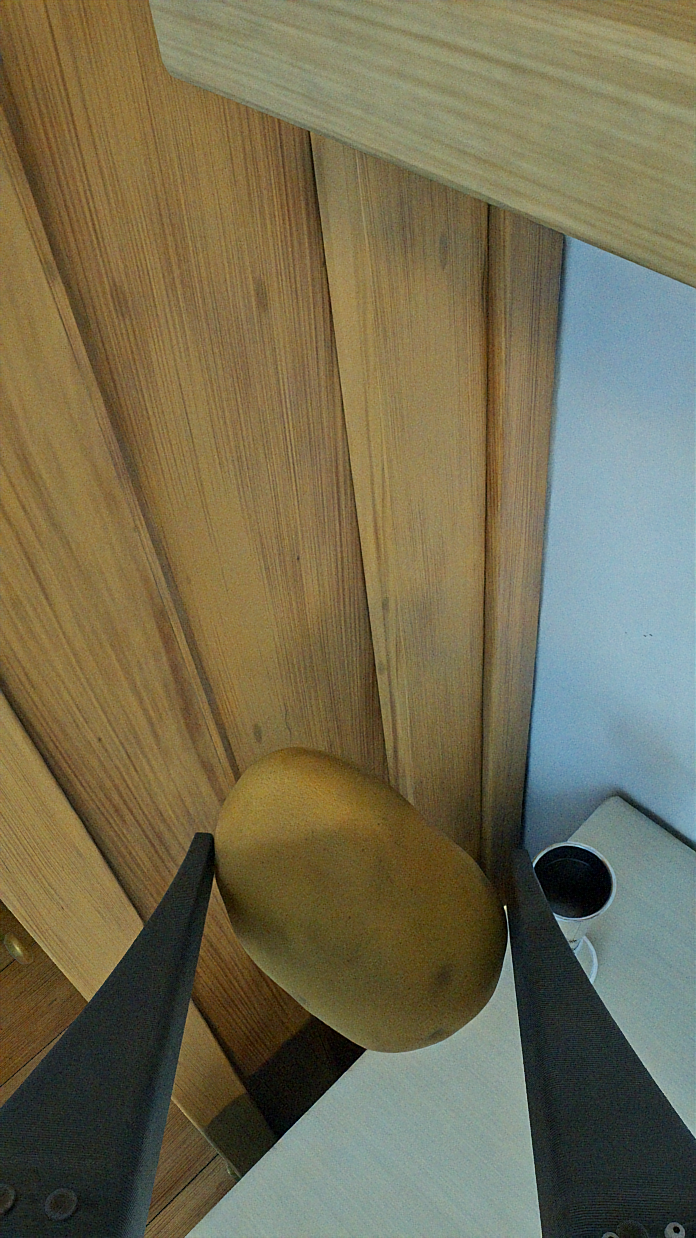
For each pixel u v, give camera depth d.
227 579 0.352
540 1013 0.170
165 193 0.253
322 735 0.459
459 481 0.411
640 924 0.525
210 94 0.247
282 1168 0.468
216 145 0.256
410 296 0.328
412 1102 0.482
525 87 0.098
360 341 0.326
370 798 0.194
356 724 0.477
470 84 0.102
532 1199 0.451
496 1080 0.484
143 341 0.272
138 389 0.280
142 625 0.320
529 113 0.099
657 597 0.454
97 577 0.295
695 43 0.085
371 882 0.186
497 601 0.483
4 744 0.295
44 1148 0.144
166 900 0.189
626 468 0.419
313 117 0.123
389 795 0.198
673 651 0.469
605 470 0.430
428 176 0.115
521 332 0.375
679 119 0.088
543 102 0.097
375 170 0.288
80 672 0.311
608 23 0.089
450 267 0.335
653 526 0.428
